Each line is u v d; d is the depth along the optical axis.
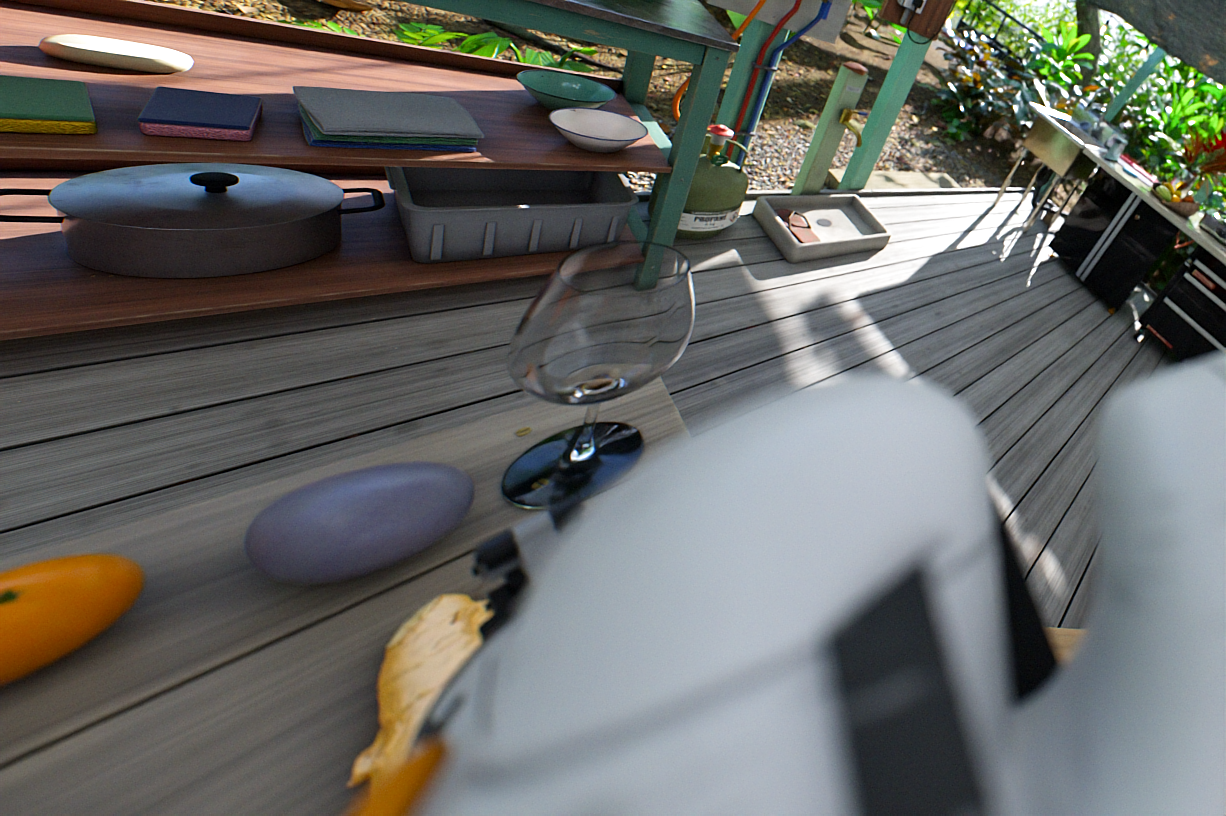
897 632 0.050
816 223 1.707
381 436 0.709
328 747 0.199
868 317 1.503
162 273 0.641
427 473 0.248
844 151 2.706
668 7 0.912
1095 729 0.059
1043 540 1.198
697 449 0.062
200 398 0.645
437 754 0.063
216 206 0.661
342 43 0.791
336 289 0.740
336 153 0.654
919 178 2.812
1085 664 0.075
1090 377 1.945
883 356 1.403
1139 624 0.060
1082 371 1.948
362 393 0.735
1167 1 2.553
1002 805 0.058
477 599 0.251
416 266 0.826
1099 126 3.019
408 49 0.849
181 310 0.631
